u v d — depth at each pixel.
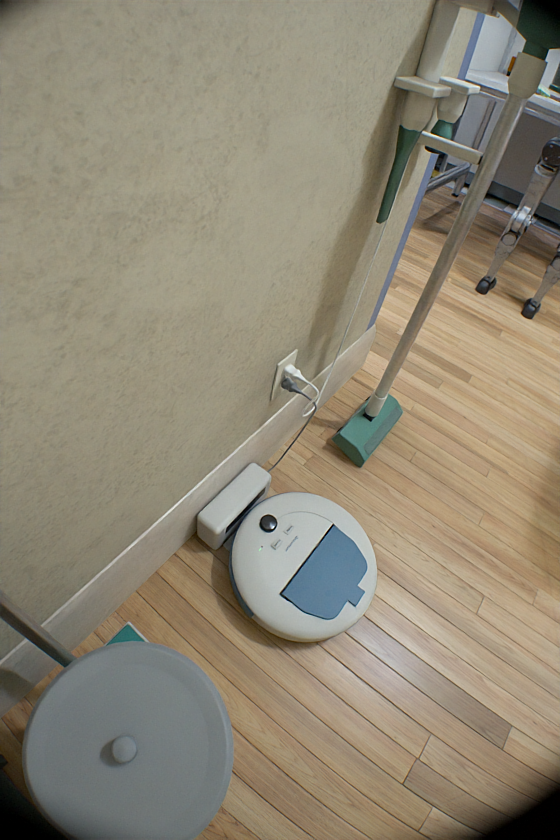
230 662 0.816
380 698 0.799
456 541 1.058
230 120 0.406
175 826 0.328
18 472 0.440
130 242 0.396
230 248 0.527
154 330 0.497
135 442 0.597
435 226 2.382
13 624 0.438
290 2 0.368
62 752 0.357
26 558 0.532
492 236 2.421
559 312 1.929
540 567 1.032
